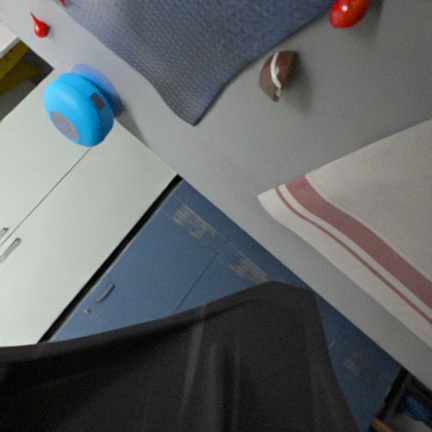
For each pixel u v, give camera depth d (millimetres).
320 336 87
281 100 261
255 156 325
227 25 242
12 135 1868
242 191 378
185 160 405
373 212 276
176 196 1933
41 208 1823
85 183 1877
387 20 184
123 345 79
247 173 350
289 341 86
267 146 305
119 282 1813
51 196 1841
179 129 368
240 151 333
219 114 314
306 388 77
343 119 241
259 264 1930
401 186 241
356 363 1908
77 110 372
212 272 1887
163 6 264
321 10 196
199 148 370
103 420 71
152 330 82
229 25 241
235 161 348
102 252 1827
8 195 1812
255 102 278
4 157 1842
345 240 321
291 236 382
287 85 249
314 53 220
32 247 1784
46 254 1788
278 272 1937
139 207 1894
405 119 215
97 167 1900
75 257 1804
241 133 314
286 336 87
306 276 424
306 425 71
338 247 333
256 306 94
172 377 78
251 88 271
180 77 307
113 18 302
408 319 345
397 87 204
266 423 71
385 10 181
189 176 425
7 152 1849
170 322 86
